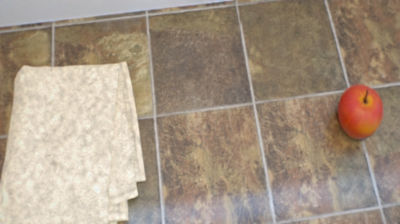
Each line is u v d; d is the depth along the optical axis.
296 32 0.745
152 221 0.620
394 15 0.764
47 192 0.598
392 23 0.758
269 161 0.658
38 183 0.602
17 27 0.734
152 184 0.640
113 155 0.629
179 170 0.649
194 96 0.695
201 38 0.736
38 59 0.713
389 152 0.668
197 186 0.641
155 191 0.636
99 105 0.649
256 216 0.626
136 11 0.753
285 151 0.665
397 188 0.648
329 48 0.735
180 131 0.672
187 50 0.726
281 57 0.726
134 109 0.672
